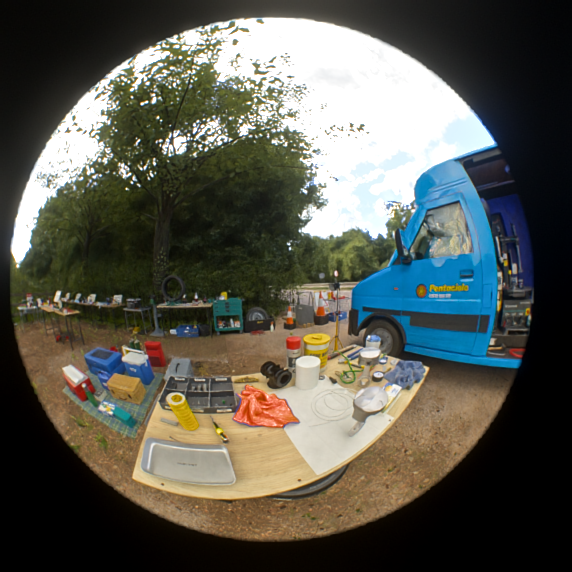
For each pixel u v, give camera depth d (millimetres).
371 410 156
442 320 654
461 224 692
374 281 1676
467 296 364
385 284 1496
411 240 1079
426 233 12939
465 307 377
